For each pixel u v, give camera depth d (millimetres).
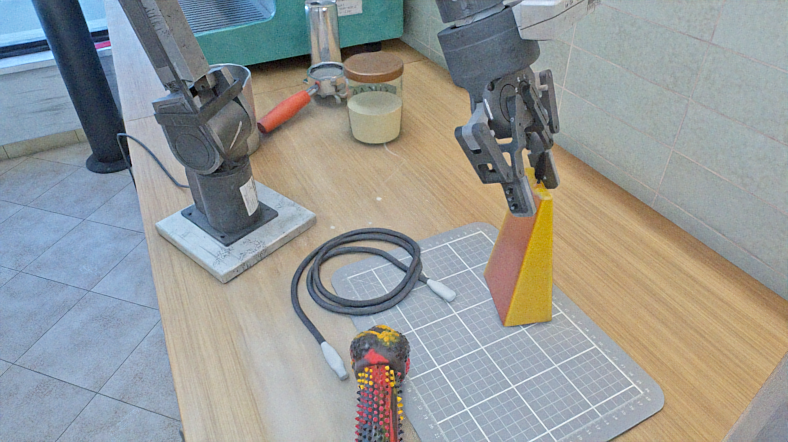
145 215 690
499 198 711
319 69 937
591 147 759
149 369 1568
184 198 719
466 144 413
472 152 418
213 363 502
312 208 698
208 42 947
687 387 474
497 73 401
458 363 496
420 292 570
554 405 459
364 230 649
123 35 1266
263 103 952
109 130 2378
